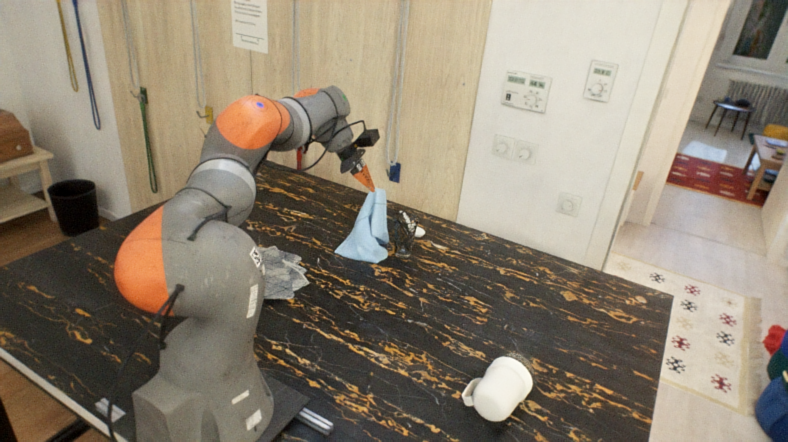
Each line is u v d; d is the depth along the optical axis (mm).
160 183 3097
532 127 1881
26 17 3190
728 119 7273
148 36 2668
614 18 1620
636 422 1202
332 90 1501
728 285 3550
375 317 1454
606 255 1932
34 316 1331
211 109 2632
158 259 832
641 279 3510
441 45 1907
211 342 914
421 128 2079
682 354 2857
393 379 1253
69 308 1370
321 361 1285
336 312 1458
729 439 2362
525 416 1189
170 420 910
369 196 1679
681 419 2444
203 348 920
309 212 1966
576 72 1736
